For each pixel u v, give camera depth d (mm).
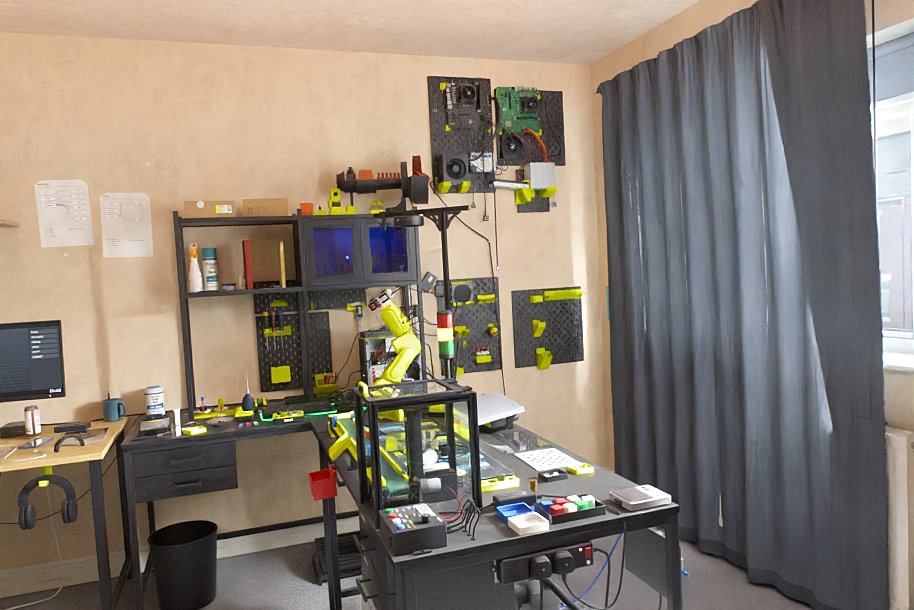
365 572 1904
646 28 3302
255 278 3300
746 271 2617
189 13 2819
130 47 3078
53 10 2716
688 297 3010
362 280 3175
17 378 2729
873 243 2129
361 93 3436
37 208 2980
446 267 2772
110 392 3107
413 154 3540
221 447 2714
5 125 2929
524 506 1660
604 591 2752
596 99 3832
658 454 3294
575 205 3869
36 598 2958
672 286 3077
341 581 2966
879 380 2147
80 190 3033
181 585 2733
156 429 2709
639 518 1605
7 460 2412
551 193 3726
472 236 3667
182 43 3150
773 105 2436
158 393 3085
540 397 3843
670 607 1662
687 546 3136
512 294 3745
